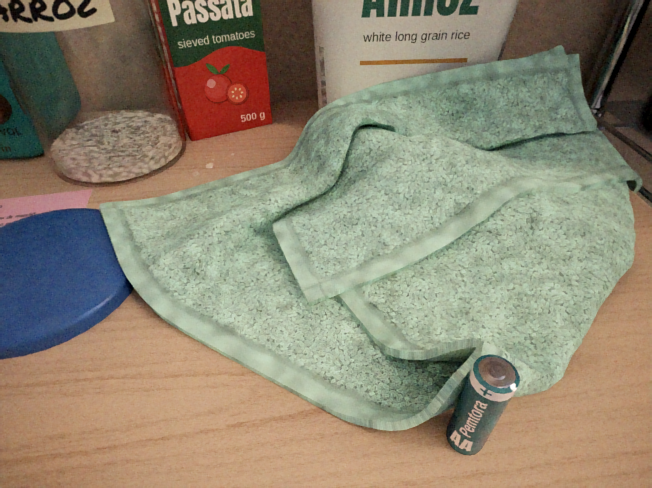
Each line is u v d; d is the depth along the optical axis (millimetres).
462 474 158
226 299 219
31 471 162
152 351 201
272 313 212
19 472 162
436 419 174
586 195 245
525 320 197
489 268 219
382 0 281
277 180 301
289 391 185
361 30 294
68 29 236
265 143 353
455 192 232
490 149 312
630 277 232
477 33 297
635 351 197
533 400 180
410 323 202
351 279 218
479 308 207
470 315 205
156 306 213
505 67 304
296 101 416
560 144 295
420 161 241
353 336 201
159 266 223
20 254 236
